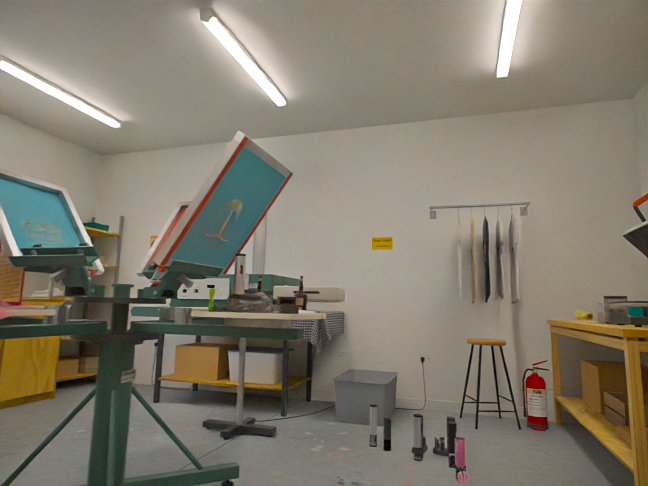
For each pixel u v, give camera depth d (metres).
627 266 3.538
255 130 4.553
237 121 4.338
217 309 1.749
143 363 4.812
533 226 3.796
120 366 1.935
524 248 3.793
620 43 2.946
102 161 5.416
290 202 4.545
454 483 2.238
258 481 2.210
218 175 1.673
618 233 3.591
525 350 3.677
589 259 3.628
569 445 2.911
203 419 3.366
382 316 4.084
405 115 4.121
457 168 4.068
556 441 2.994
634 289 3.500
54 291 4.333
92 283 5.189
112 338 1.834
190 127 4.511
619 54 3.072
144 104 4.008
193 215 1.690
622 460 1.997
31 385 3.757
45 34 2.983
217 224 1.859
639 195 3.584
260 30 2.889
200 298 3.810
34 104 4.056
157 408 3.684
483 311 3.821
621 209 3.609
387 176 4.265
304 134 4.609
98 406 1.901
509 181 3.911
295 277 4.408
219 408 3.730
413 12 2.681
